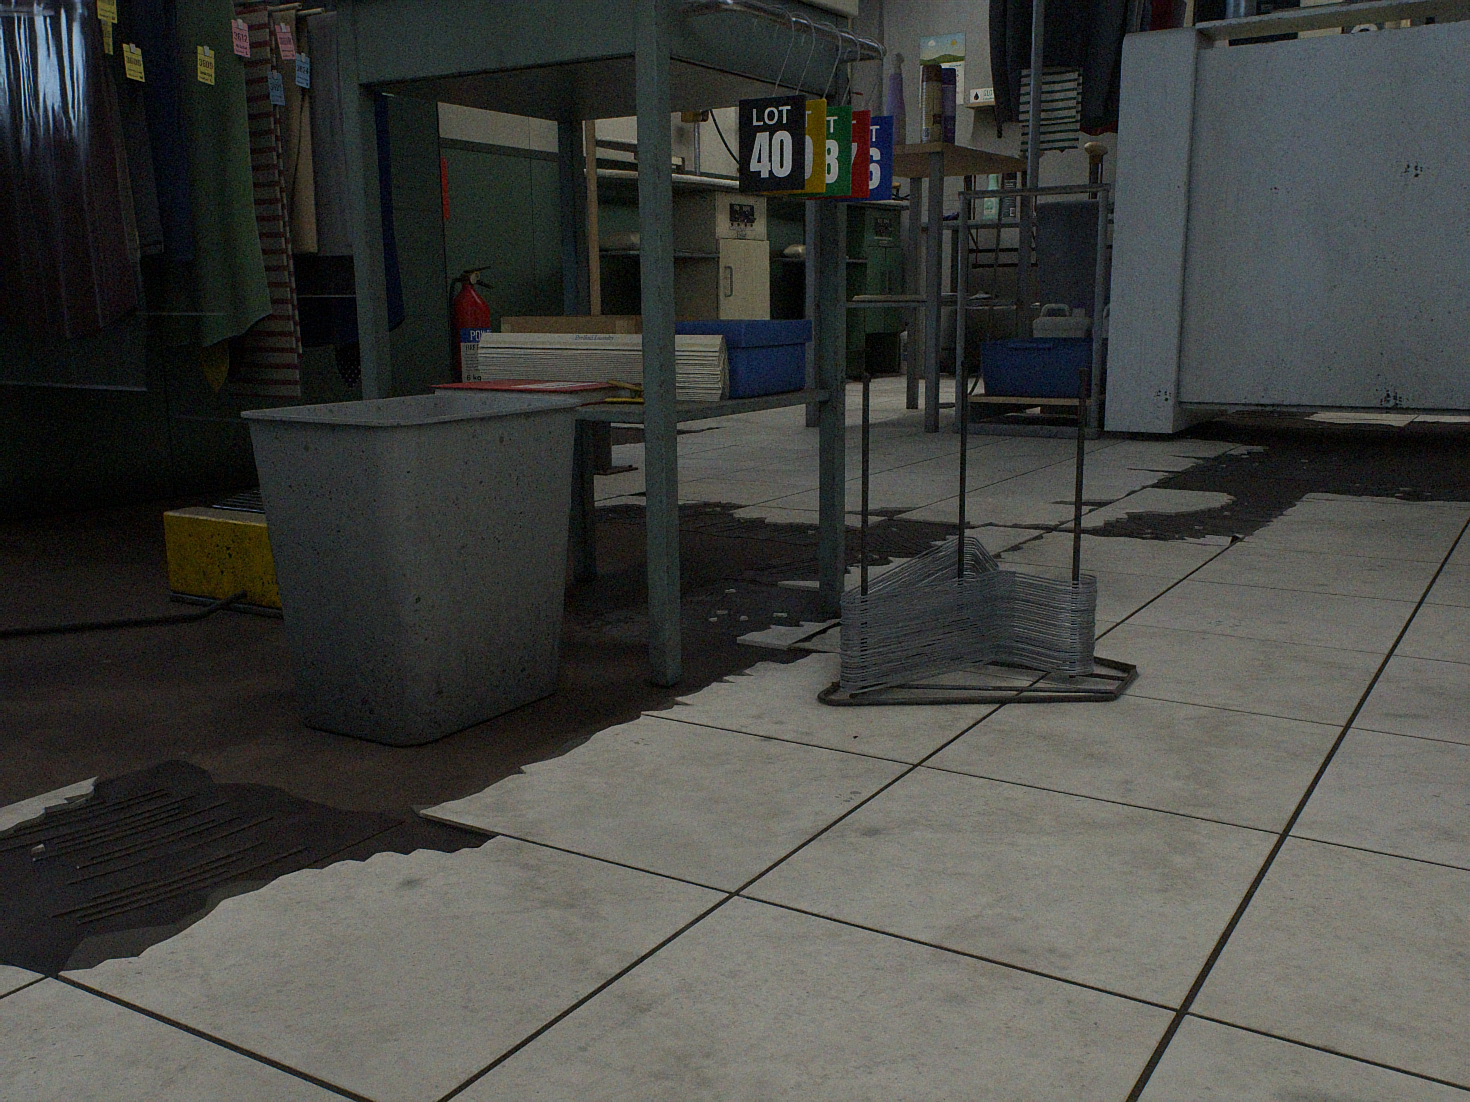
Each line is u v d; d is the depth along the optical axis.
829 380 1.856
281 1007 0.871
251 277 2.628
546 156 5.552
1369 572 2.171
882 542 2.495
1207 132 3.876
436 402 1.601
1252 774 1.272
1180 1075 0.788
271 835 1.164
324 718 1.411
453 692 1.390
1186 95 3.852
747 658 1.716
